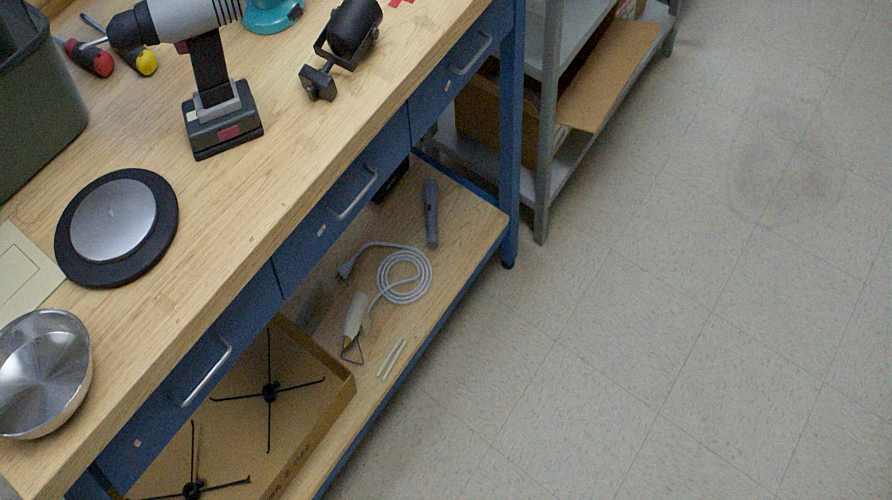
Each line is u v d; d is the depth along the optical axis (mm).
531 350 2014
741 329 2007
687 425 1882
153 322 1022
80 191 1129
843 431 1849
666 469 1829
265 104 1218
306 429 1711
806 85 2434
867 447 1826
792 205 2199
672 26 2436
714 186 2252
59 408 951
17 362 989
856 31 2544
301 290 1906
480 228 1969
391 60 1252
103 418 955
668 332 2016
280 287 1237
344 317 1858
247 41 1298
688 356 1977
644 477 1822
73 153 1190
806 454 1826
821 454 1824
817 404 1889
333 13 1247
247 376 1788
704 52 2538
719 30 2587
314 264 1291
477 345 2031
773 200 2213
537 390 1955
